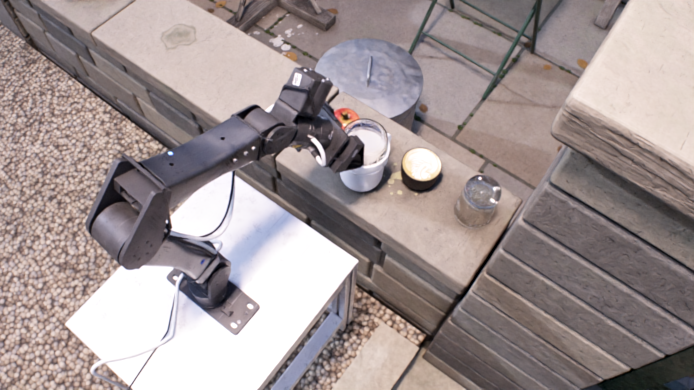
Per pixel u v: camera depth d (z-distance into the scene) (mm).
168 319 976
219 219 1084
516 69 2063
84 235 1550
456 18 2200
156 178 650
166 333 951
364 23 2167
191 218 1083
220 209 1096
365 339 1421
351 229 1247
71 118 1769
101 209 645
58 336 1395
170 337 947
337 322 1303
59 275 1484
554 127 520
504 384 1221
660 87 485
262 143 762
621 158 488
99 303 986
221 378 925
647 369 1179
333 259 1047
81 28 1362
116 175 632
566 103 490
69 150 1702
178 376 924
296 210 1411
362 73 1609
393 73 1614
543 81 2036
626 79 488
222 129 732
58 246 1529
